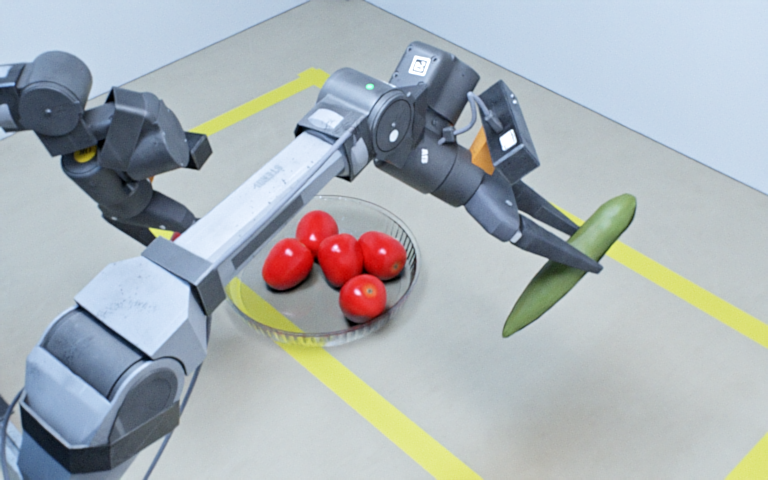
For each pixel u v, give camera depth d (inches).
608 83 60.49
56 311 49.39
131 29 64.52
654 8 55.10
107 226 54.55
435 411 43.95
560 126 61.34
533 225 31.22
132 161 32.73
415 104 28.21
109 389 22.33
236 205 25.38
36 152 60.25
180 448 42.64
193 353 23.80
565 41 61.47
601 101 61.68
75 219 55.09
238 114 63.09
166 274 23.91
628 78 59.08
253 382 45.49
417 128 29.07
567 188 56.42
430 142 30.08
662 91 57.60
